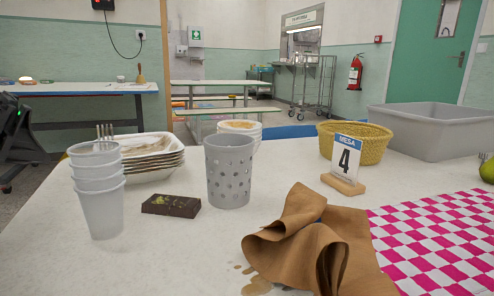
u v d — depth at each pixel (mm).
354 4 4019
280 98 6517
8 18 2109
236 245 442
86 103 2454
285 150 922
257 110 3077
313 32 7250
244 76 7273
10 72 2206
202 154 860
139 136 764
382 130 879
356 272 386
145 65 2531
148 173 627
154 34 2484
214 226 491
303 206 461
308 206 454
